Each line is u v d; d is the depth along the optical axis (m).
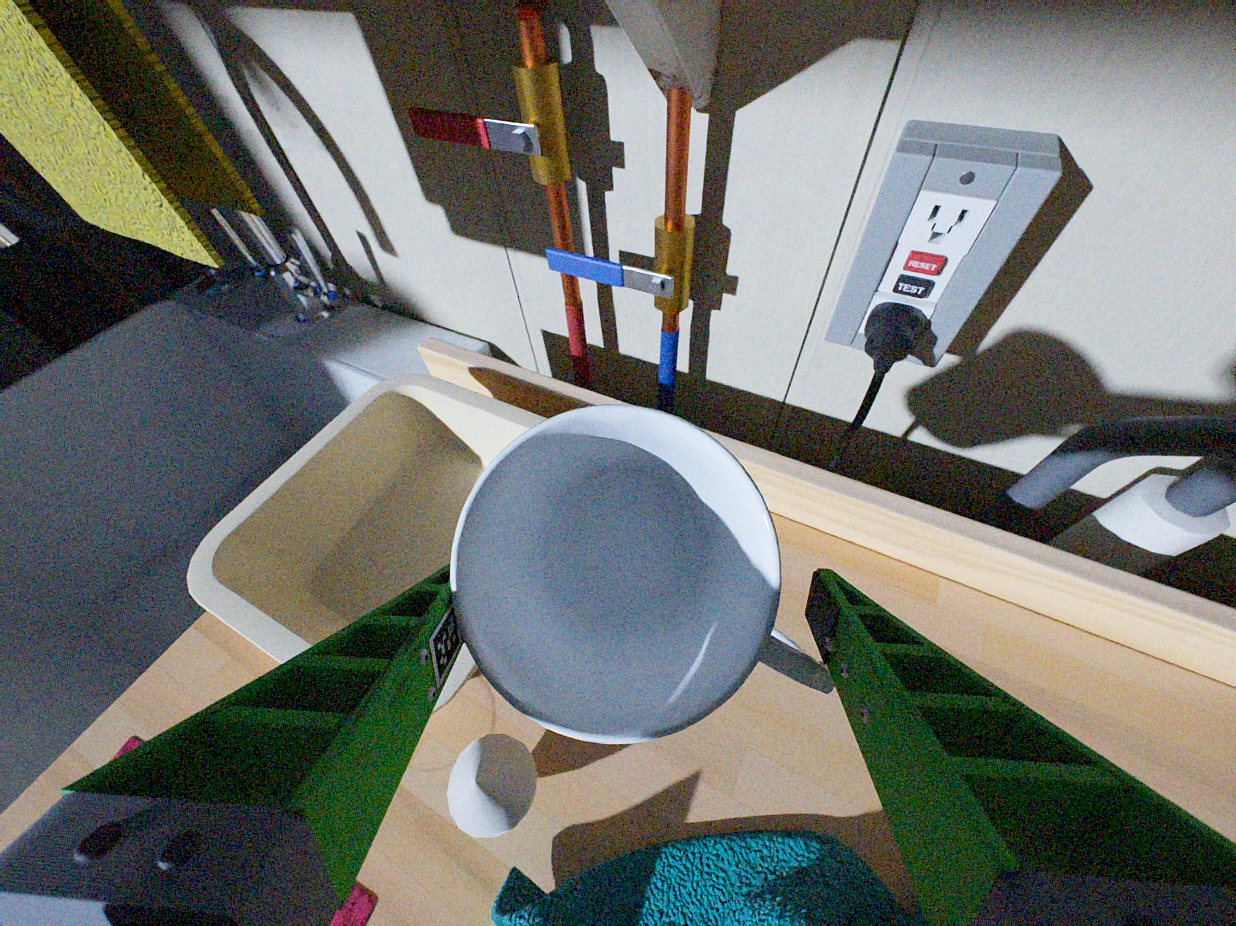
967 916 0.068
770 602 0.114
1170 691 0.293
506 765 0.244
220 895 0.059
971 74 0.234
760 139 0.297
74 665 0.614
